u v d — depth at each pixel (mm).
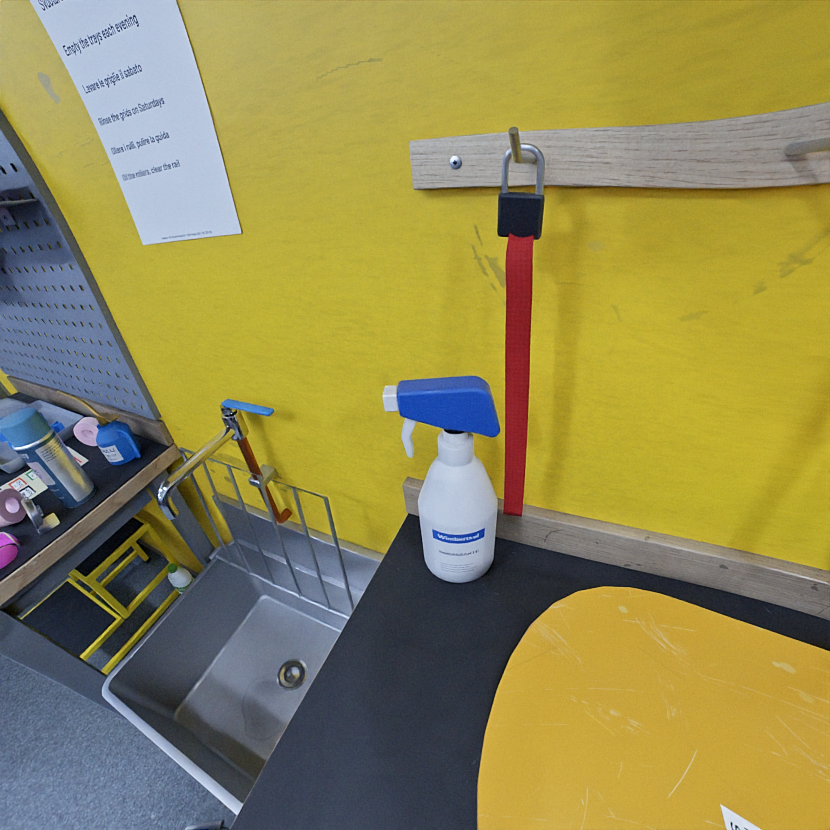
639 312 306
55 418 966
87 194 501
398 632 422
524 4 225
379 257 379
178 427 775
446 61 260
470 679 371
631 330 317
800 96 201
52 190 529
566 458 420
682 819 193
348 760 320
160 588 1445
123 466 767
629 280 296
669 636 269
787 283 248
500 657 386
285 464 667
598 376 353
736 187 224
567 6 217
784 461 316
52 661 670
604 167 250
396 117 297
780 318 261
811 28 189
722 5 195
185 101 359
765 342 274
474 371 408
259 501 797
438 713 347
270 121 339
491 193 304
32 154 502
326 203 368
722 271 262
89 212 522
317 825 286
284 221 398
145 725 590
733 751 216
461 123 281
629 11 208
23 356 950
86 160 465
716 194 239
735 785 205
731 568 383
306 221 388
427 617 433
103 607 1168
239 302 495
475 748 319
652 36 210
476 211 317
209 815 879
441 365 421
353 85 294
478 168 286
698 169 227
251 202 401
